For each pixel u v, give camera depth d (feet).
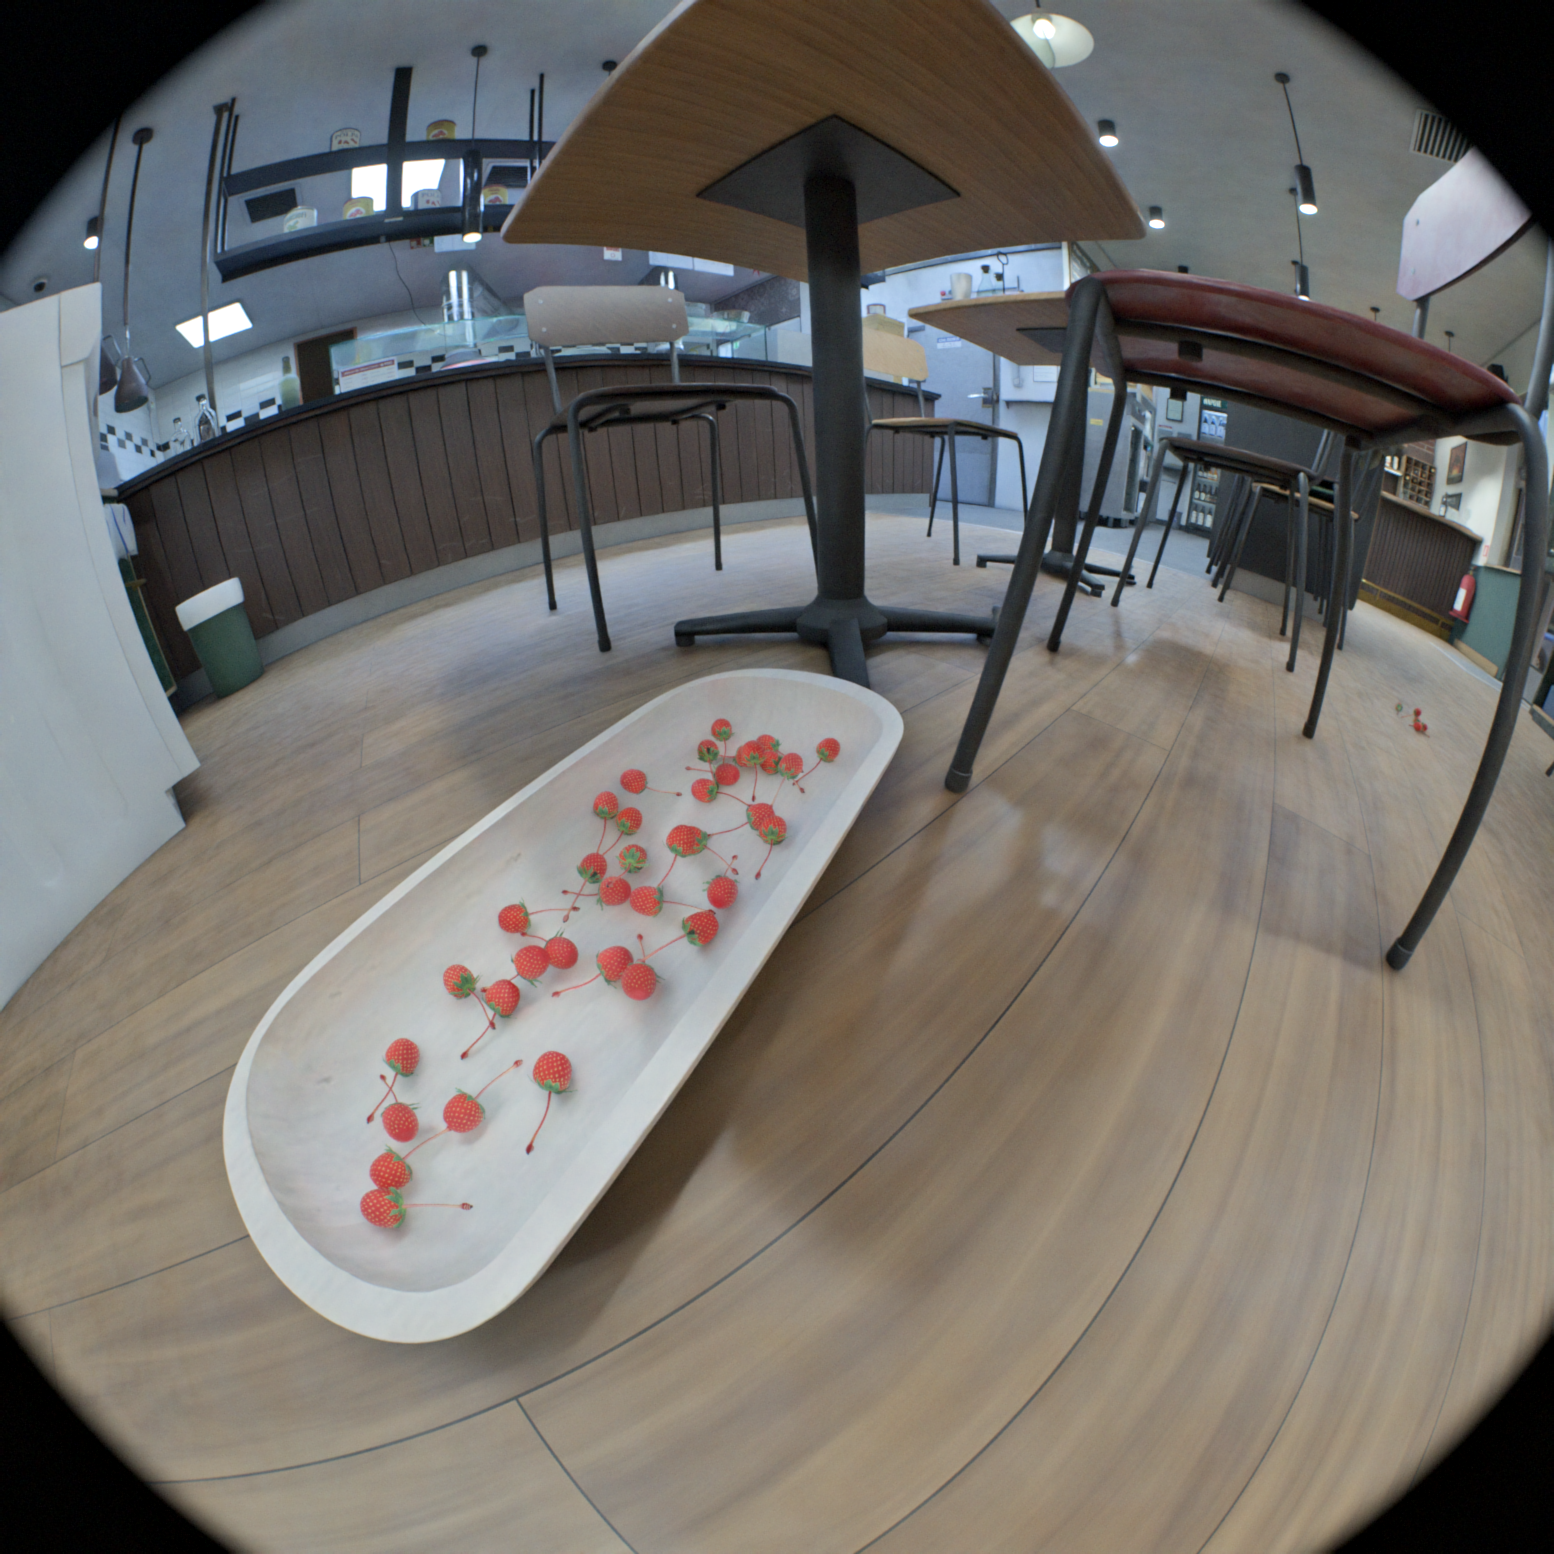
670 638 2.721
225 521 3.120
